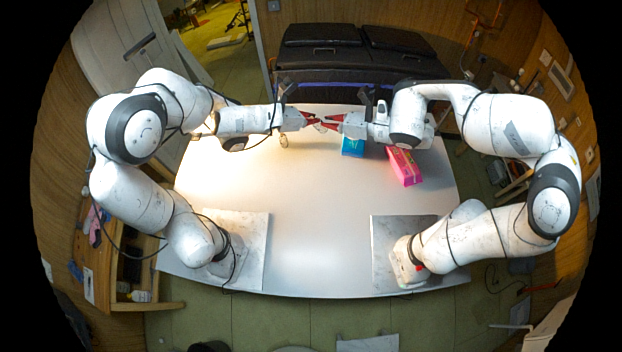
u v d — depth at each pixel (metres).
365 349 0.919
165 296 1.232
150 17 0.867
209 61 2.803
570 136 0.692
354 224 0.808
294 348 1.050
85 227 0.625
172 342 1.035
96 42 0.445
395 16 1.159
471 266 1.323
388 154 0.929
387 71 1.022
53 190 0.428
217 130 0.478
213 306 1.240
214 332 1.138
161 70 0.254
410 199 0.852
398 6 1.074
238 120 0.492
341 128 0.630
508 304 1.074
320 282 0.705
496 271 1.262
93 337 0.367
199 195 0.872
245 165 0.943
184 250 0.385
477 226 0.330
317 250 0.763
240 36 3.040
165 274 1.324
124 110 0.169
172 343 1.030
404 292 0.671
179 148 1.647
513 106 0.183
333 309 1.256
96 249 0.591
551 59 0.641
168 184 1.372
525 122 0.167
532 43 0.831
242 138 0.555
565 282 0.528
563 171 0.107
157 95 0.232
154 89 0.245
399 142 0.473
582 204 0.529
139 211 0.267
